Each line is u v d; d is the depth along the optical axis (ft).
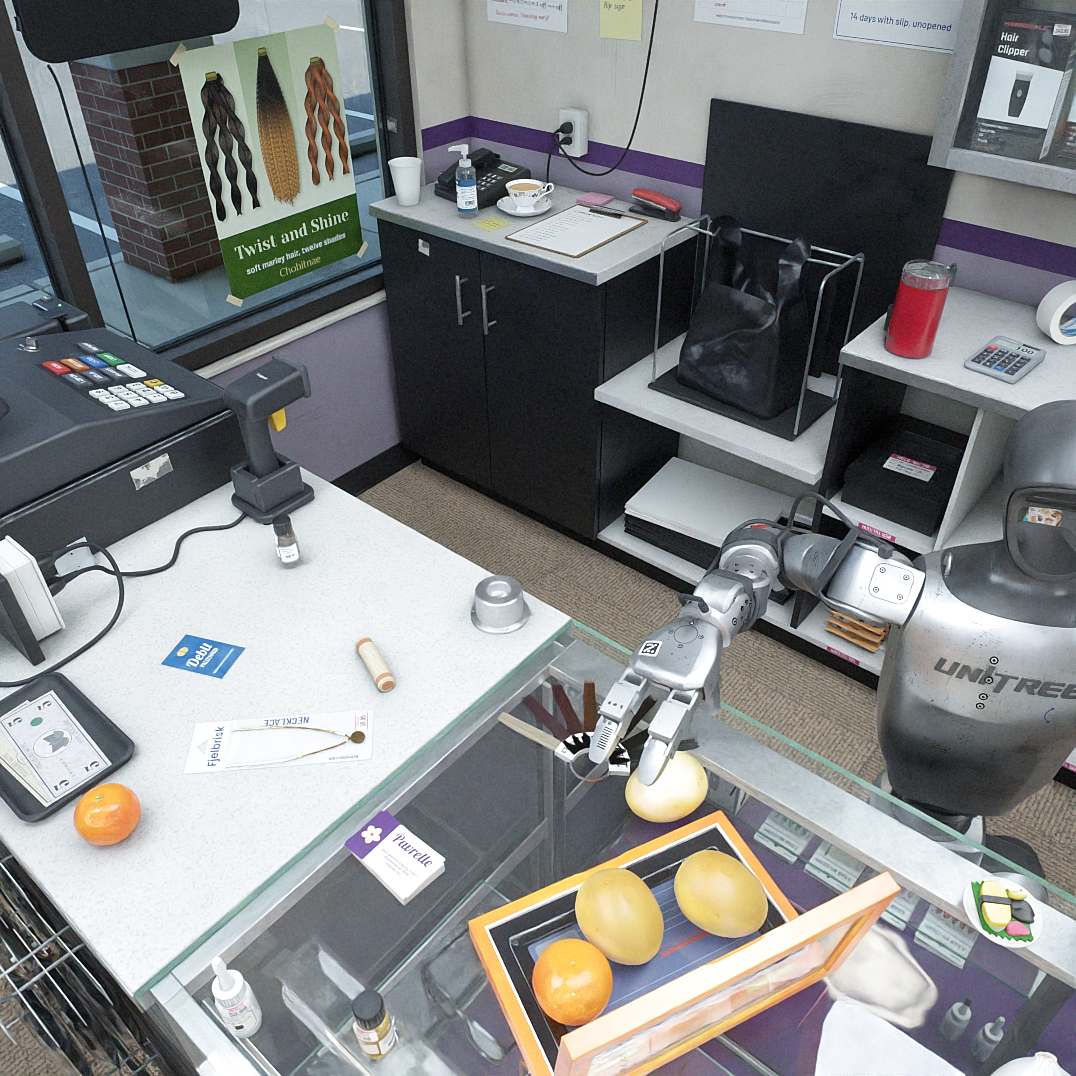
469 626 3.770
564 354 7.593
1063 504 2.556
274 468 4.322
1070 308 6.211
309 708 3.427
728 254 7.007
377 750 3.269
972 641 2.866
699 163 7.509
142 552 4.173
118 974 2.627
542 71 8.059
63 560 4.041
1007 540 2.671
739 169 7.263
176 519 4.369
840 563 3.132
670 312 7.947
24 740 3.288
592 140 8.074
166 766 3.218
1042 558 2.726
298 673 3.569
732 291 6.742
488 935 2.637
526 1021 2.442
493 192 8.032
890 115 6.365
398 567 4.072
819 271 6.800
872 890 2.162
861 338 5.971
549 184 7.758
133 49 6.314
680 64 7.193
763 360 6.740
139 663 3.617
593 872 2.793
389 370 9.370
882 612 2.994
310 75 7.666
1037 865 3.667
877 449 6.779
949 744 3.105
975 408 6.953
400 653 3.651
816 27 6.397
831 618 7.370
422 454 9.656
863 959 2.642
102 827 2.872
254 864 2.910
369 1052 2.377
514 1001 2.485
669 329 8.050
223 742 3.298
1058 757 3.048
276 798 3.109
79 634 3.750
